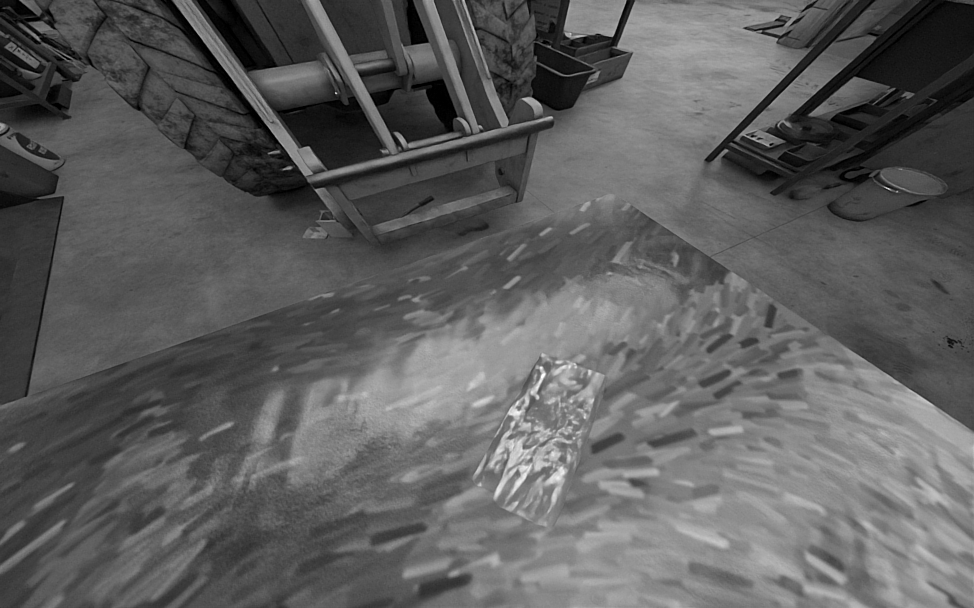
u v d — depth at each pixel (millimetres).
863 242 1422
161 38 861
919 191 1369
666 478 233
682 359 288
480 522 218
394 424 256
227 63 873
